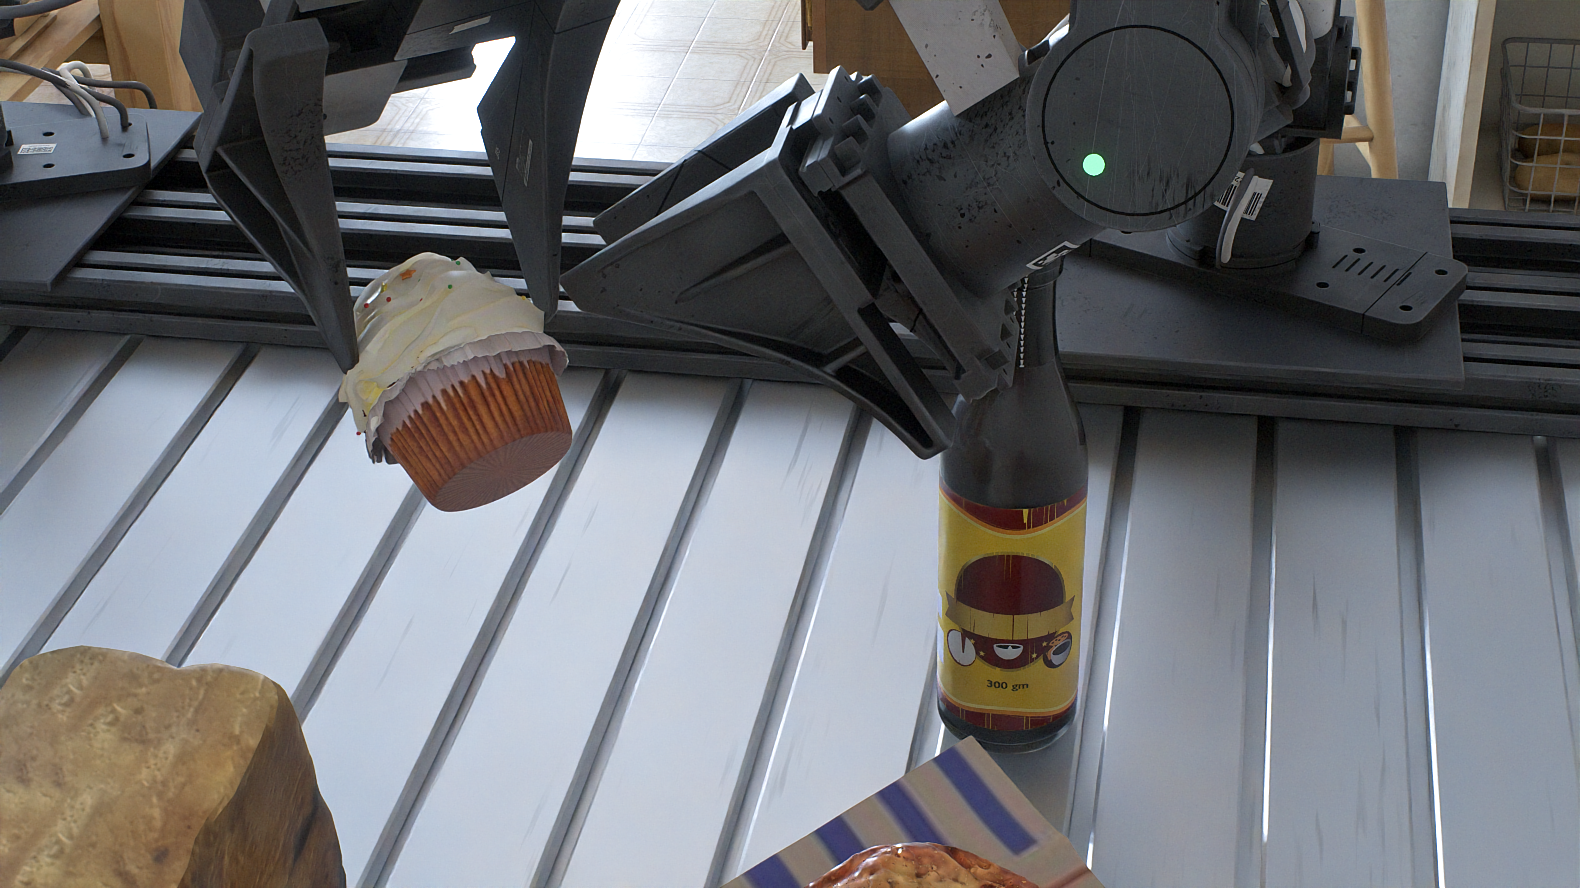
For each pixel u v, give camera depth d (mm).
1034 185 702
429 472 769
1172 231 1150
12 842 661
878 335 711
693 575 1018
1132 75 623
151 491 1099
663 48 3737
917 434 723
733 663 966
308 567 1030
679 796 899
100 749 691
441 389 765
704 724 934
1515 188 3066
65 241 1210
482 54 3734
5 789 677
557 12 742
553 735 931
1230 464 1080
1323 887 850
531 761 918
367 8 754
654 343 1156
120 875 653
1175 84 621
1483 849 864
